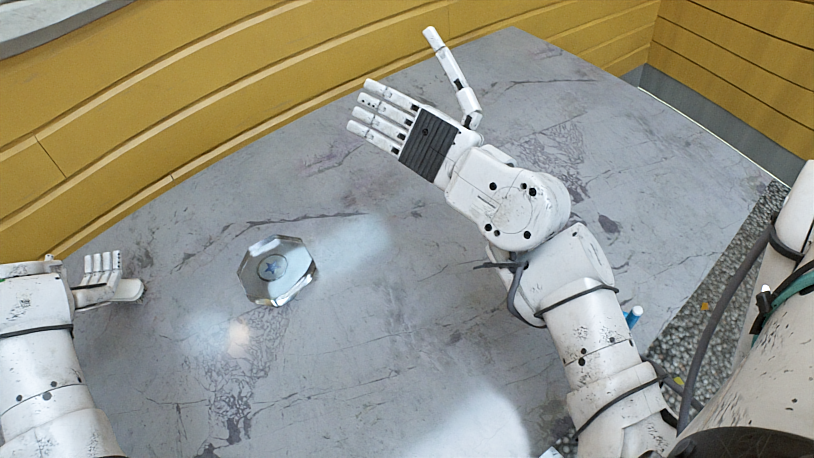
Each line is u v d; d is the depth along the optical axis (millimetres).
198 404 540
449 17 1113
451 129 488
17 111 600
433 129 501
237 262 693
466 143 482
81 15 597
